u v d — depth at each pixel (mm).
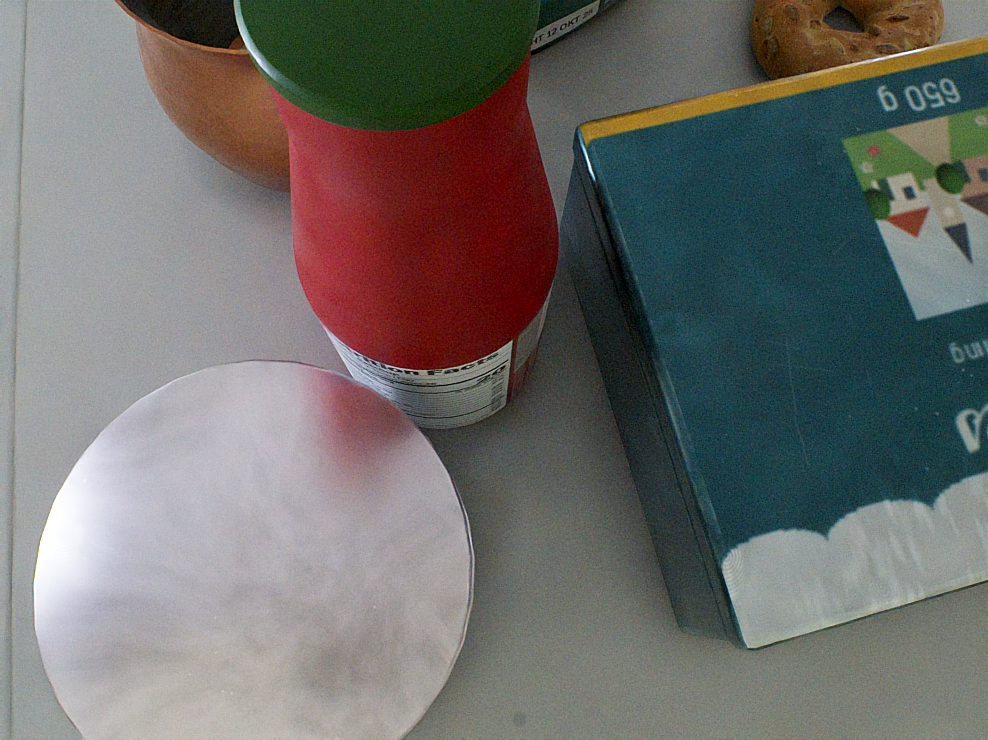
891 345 253
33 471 326
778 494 241
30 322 342
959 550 237
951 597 315
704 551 245
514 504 324
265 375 244
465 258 193
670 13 386
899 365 252
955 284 259
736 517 239
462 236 185
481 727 302
